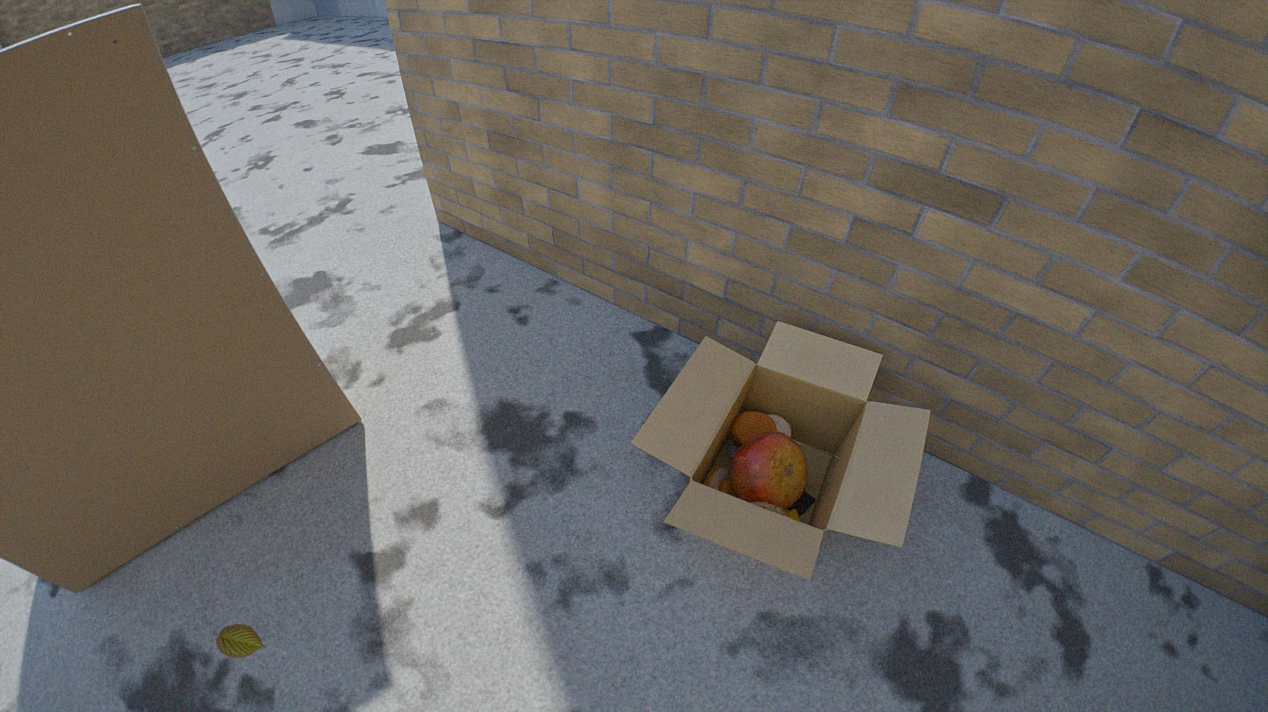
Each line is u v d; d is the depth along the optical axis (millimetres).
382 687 739
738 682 777
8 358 529
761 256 1099
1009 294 808
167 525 876
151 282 668
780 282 1112
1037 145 644
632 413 1234
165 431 796
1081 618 812
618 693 762
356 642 795
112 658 678
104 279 607
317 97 3295
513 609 870
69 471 668
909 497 780
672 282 1323
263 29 6847
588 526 1008
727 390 982
